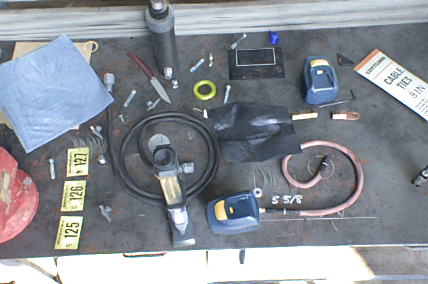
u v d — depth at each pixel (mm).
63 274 1649
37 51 1297
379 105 1188
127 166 1129
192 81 1243
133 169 1125
